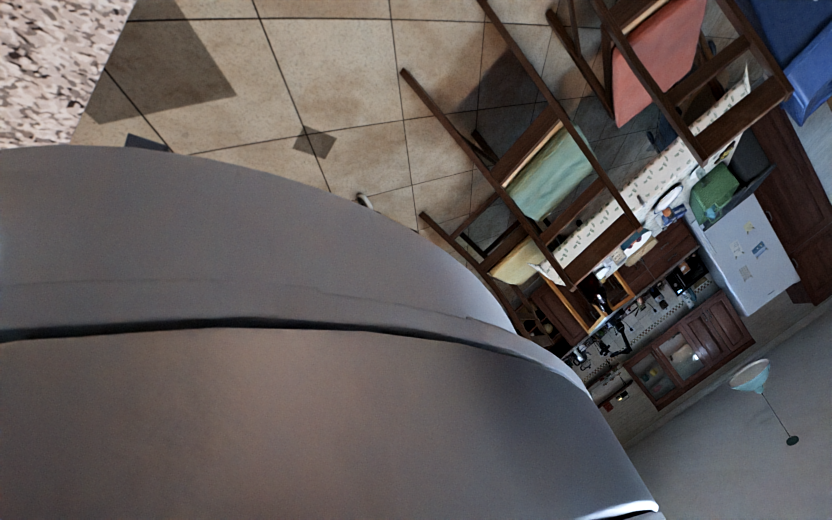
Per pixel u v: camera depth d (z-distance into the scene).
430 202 1.585
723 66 0.958
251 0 0.678
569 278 1.237
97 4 0.133
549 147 1.142
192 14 0.636
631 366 4.127
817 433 2.183
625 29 0.941
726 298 3.817
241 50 0.733
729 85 2.659
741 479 2.327
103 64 0.148
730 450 2.782
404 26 0.915
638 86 1.154
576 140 1.099
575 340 3.769
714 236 3.281
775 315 4.192
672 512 2.572
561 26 1.171
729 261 3.365
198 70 0.710
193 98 0.743
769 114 2.980
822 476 1.831
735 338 3.988
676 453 3.508
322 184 1.147
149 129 0.732
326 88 0.915
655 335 4.293
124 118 0.689
